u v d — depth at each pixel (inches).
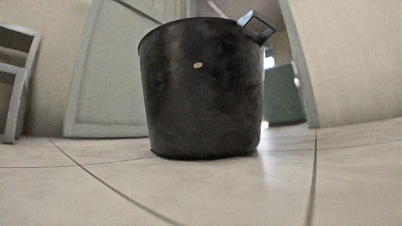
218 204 4.24
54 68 30.28
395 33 24.92
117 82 37.13
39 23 28.60
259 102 13.38
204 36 11.71
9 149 9.25
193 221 3.36
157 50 12.55
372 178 3.91
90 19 33.19
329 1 35.14
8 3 23.18
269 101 94.28
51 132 27.26
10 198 2.87
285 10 42.08
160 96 12.06
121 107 36.59
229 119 11.20
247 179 6.31
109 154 13.13
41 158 8.53
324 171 5.79
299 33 38.69
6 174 4.41
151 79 12.82
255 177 6.46
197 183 6.20
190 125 10.94
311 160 7.92
